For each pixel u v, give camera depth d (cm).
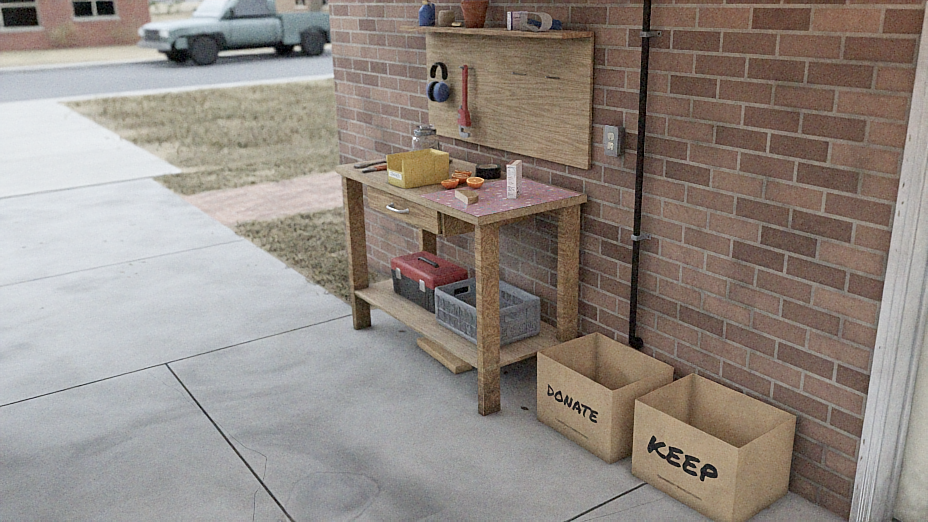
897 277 233.6
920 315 239.8
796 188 256.3
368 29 460.8
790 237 261.6
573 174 341.7
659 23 288.2
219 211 660.7
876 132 231.6
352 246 409.5
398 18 431.9
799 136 251.8
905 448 255.8
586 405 304.2
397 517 273.1
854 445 257.4
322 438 322.3
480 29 348.1
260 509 279.1
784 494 278.9
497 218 310.6
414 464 303.2
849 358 252.8
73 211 672.0
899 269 232.8
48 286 499.4
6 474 303.4
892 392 243.8
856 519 260.2
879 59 226.8
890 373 241.5
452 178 354.4
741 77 264.8
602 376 342.3
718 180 280.6
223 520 273.8
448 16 375.9
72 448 319.7
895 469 256.2
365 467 302.1
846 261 247.1
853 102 235.4
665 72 290.4
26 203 702.0
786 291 266.8
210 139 986.7
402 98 444.9
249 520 273.5
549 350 326.7
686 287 302.3
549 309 373.8
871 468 253.1
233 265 529.2
